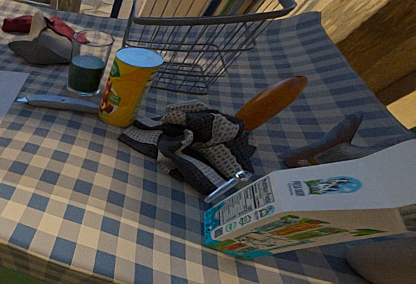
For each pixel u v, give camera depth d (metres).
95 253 0.222
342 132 0.229
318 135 0.344
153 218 0.252
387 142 0.209
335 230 0.164
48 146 0.306
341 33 0.751
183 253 0.230
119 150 0.310
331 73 0.423
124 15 2.986
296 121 0.366
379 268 0.212
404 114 0.748
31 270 0.306
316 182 0.166
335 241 0.172
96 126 0.338
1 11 0.642
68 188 0.268
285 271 0.224
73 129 0.330
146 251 0.229
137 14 3.011
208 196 0.265
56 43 0.474
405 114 0.747
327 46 0.471
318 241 0.177
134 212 0.255
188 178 0.269
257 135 0.350
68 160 0.293
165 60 0.500
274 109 0.310
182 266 0.221
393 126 0.333
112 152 0.307
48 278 0.313
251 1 1.827
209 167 0.275
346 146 0.224
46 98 0.347
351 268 0.229
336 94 0.390
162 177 0.288
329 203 0.155
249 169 0.277
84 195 0.264
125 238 0.237
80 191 0.266
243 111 0.330
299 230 0.173
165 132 0.316
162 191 0.275
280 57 0.485
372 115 0.350
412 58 0.761
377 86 0.813
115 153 0.306
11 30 0.559
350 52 0.760
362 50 0.755
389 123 0.337
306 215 0.160
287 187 0.172
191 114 0.291
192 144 0.316
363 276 0.220
